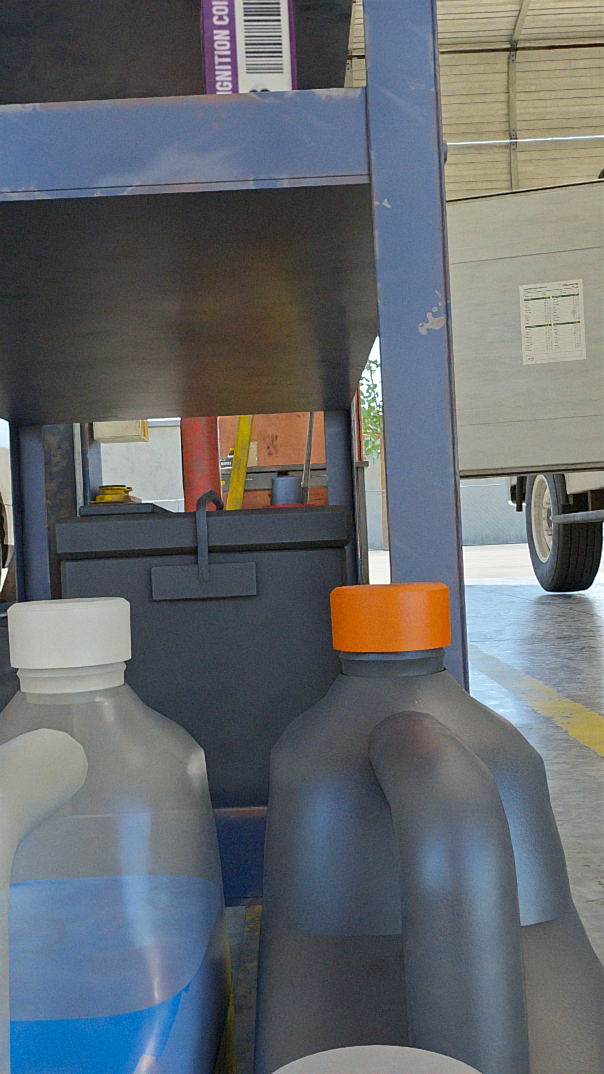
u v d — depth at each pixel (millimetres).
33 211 563
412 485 541
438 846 251
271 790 354
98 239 619
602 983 303
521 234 3473
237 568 602
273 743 609
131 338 908
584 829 1124
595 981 303
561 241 3434
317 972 307
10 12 1035
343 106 544
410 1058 155
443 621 375
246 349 983
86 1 1021
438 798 258
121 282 719
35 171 545
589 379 3421
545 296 3454
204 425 2621
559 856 335
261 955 332
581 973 306
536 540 5740
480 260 3503
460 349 3528
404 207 541
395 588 368
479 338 3512
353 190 554
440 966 245
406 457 541
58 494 4158
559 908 328
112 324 849
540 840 331
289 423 7907
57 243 623
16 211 562
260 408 1403
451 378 541
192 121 545
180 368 1068
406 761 277
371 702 362
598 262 3410
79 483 4106
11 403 1251
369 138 542
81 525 602
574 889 936
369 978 303
